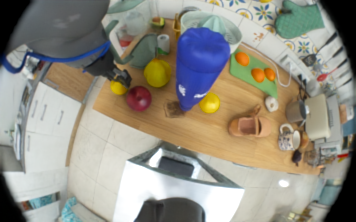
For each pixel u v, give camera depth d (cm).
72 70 80.2
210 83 15.3
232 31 24.2
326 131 16.4
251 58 41.4
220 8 32.5
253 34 37.2
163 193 31.4
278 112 36.4
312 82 31.5
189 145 33.1
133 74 38.3
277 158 31.7
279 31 22.9
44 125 58.0
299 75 34.8
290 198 87.5
